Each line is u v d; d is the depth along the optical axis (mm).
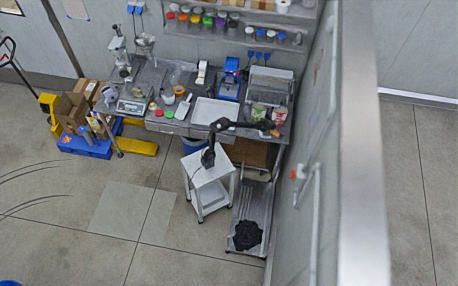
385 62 4060
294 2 2615
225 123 2443
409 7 3432
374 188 1330
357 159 1398
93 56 3762
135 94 3122
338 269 1178
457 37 3608
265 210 3513
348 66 1678
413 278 3306
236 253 3398
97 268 3296
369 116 1517
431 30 3597
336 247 1246
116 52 3083
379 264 1177
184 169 3041
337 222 1289
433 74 4074
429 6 3384
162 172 3859
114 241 3436
